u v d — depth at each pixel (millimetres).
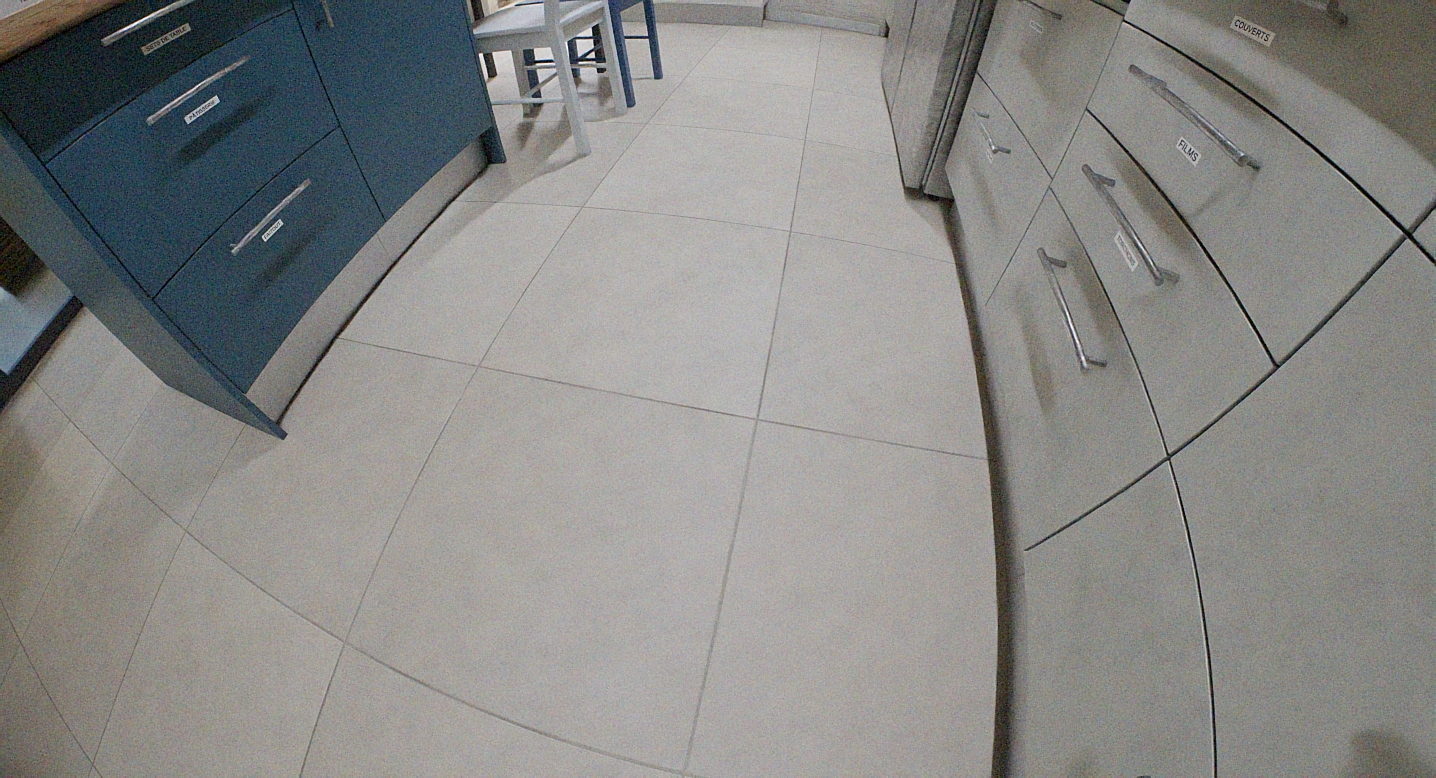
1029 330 669
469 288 1080
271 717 492
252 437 807
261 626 580
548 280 1093
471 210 1288
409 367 933
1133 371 412
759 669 625
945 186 1280
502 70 2153
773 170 1416
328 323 956
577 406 885
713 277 1103
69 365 920
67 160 261
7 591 421
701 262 1134
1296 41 161
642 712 584
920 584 697
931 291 1102
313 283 832
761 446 844
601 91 1853
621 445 839
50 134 225
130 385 875
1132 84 398
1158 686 272
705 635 653
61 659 399
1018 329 707
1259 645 187
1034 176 677
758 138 1556
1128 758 268
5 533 503
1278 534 199
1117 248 454
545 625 650
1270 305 231
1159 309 376
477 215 1271
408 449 816
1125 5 398
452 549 710
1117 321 450
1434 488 88
